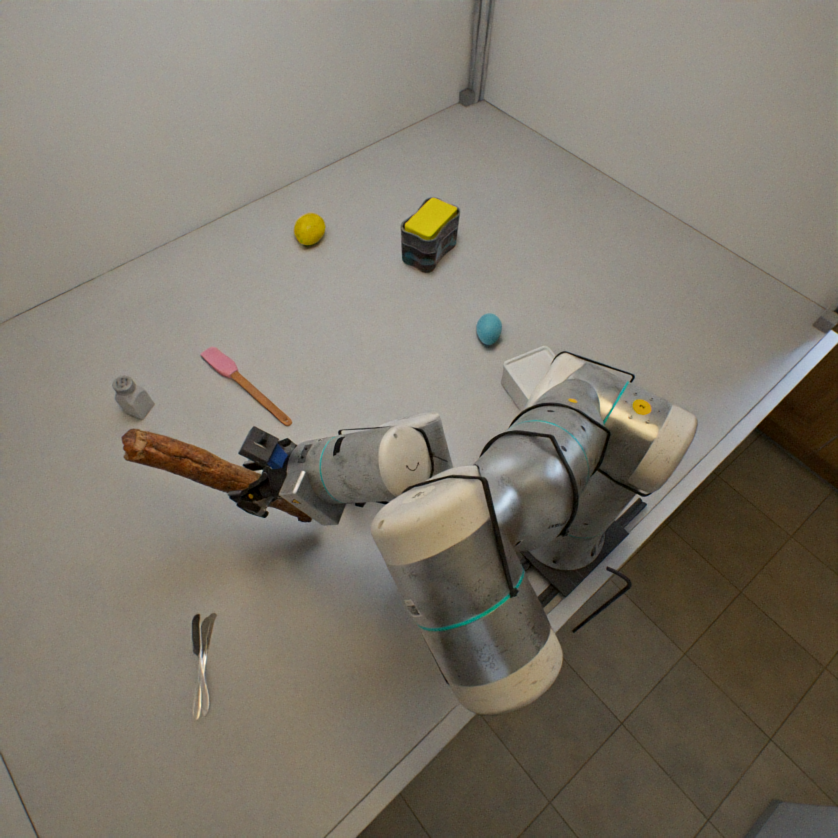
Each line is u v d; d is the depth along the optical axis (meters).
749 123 1.325
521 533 0.498
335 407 1.244
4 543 1.068
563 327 1.380
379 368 1.302
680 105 1.421
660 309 1.418
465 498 0.432
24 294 1.337
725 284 1.468
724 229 1.514
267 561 1.062
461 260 1.492
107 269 1.436
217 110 1.356
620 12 1.405
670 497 1.153
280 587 1.037
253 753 0.900
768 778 1.582
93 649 0.975
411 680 0.961
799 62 1.189
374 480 0.718
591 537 0.950
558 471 0.526
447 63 1.737
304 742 0.910
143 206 1.390
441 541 0.421
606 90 1.546
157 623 1.000
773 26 1.188
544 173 1.692
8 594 1.019
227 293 1.412
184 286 1.421
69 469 1.151
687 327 1.389
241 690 0.947
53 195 1.237
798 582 1.874
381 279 1.449
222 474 0.931
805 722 1.658
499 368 1.310
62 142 1.182
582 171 1.701
